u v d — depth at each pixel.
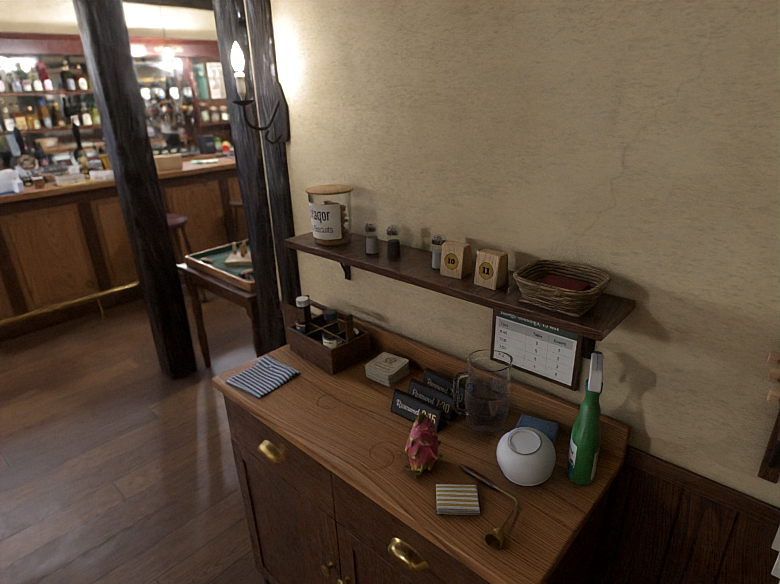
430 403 1.217
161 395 2.968
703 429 0.989
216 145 6.448
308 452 1.175
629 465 1.127
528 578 0.838
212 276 2.794
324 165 1.530
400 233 1.397
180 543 1.981
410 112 1.245
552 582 0.974
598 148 0.963
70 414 2.810
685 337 0.960
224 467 2.382
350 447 1.161
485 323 1.288
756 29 0.750
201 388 3.029
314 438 1.194
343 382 1.420
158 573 1.856
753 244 0.838
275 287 1.937
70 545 1.980
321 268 1.703
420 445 1.063
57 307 3.738
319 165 1.546
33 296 3.764
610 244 1.005
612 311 0.955
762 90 0.767
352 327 1.462
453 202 1.240
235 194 4.834
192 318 3.979
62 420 2.759
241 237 5.000
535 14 0.966
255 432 1.388
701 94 0.823
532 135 1.047
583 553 1.126
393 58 1.230
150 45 5.529
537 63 0.993
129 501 2.193
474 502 0.972
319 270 1.715
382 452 1.142
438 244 1.169
